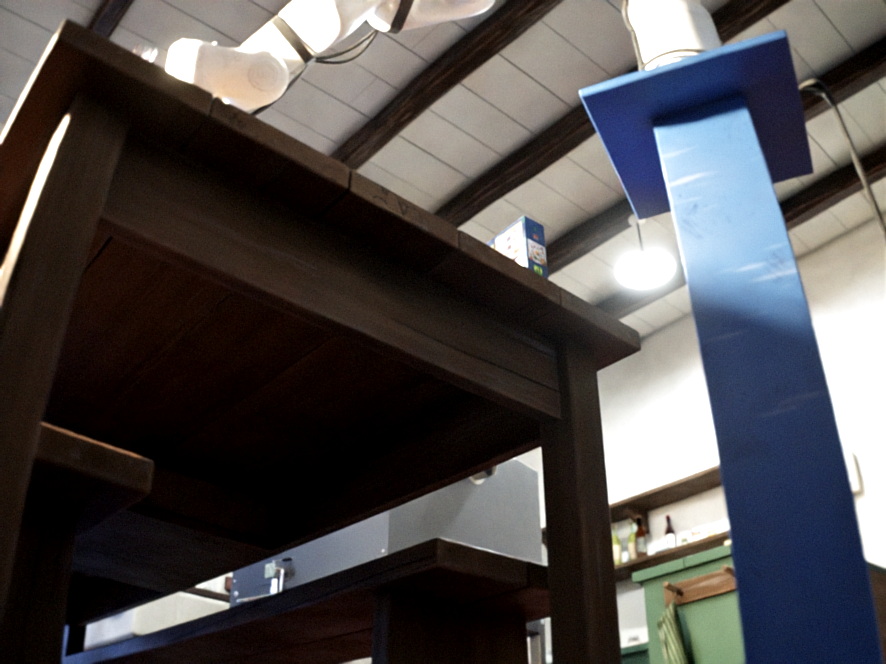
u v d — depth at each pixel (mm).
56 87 719
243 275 795
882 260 4036
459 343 973
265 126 807
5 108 3478
